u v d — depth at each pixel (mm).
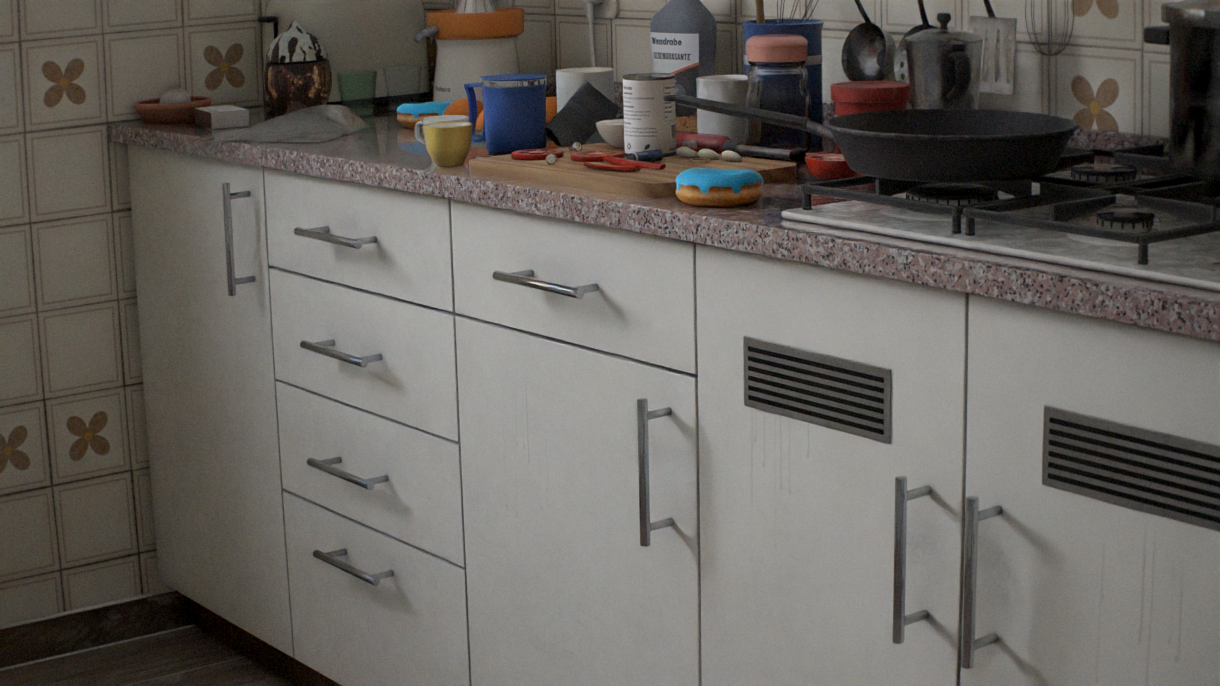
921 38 2382
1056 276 1808
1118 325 1783
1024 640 1931
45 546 3455
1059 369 1848
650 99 2542
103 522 3515
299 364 3010
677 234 2229
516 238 2513
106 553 3528
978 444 1944
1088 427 1826
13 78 3289
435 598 2798
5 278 3338
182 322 3316
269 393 3102
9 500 3402
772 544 2212
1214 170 2027
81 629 3509
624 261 2347
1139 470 1785
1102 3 2458
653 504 2372
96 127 3393
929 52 2376
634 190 2348
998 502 1934
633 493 2399
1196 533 1744
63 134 3359
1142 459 1780
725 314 2218
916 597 2043
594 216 2344
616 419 2404
